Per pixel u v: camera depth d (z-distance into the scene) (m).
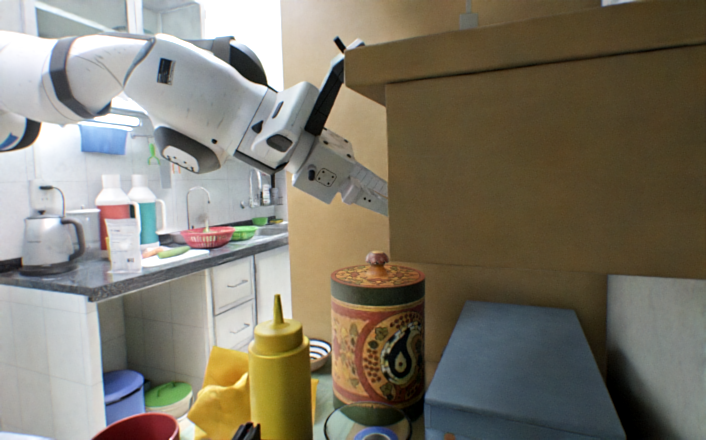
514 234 0.169
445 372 0.431
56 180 1.773
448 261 0.181
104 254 1.865
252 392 0.411
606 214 0.155
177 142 0.449
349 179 0.463
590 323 0.630
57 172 1.777
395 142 0.186
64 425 1.428
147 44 0.397
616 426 0.332
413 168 0.184
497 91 0.167
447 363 0.452
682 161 0.145
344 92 0.760
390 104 0.185
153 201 2.044
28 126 0.639
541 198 0.164
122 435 0.411
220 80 0.406
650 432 0.413
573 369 0.430
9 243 1.611
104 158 1.978
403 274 0.590
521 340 0.510
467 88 0.172
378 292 0.523
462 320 0.586
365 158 0.755
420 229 0.185
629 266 0.154
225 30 2.801
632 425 0.479
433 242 0.183
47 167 1.739
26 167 1.665
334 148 0.453
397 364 0.535
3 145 0.624
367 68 0.186
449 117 0.175
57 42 0.516
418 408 0.563
